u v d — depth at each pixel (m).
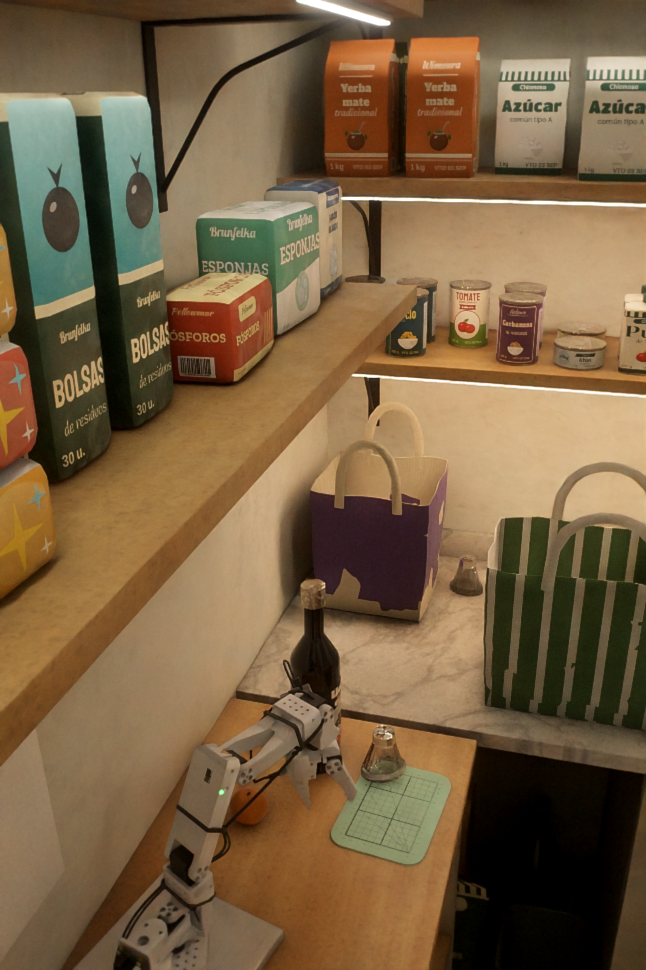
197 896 0.976
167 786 1.271
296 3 0.820
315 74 1.583
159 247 0.643
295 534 1.755
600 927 1.812
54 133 0.504
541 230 1.621
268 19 0.938
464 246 1.671
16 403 0.421
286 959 1.027
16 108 0.472
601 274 1.622
